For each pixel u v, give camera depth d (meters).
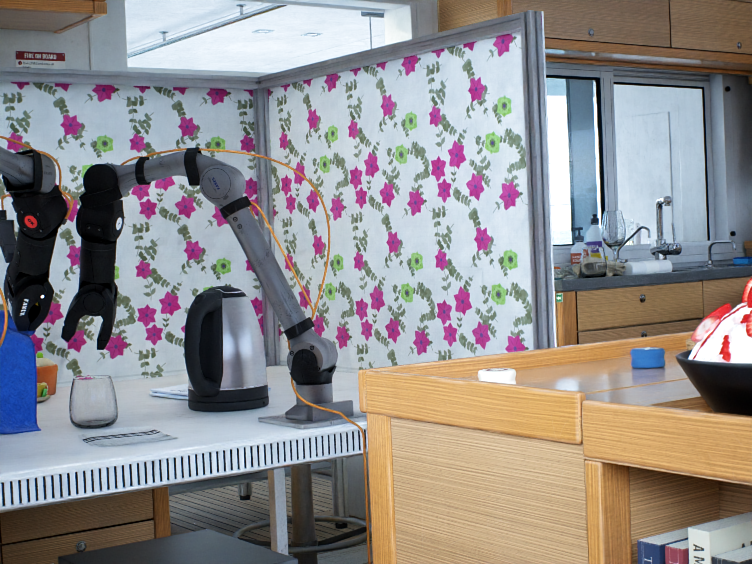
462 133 2.696
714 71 5.099
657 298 4.272
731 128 5.411
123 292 3.113
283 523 3.331
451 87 2.717
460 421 1.321
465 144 2.690
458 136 2.707
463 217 2.708
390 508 1.436
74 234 3.039
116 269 3.103
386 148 2.915
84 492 1.909
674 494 1.237
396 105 2.876
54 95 3.009
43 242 2.192
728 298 4.483
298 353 2.226
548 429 1.214
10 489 1.842
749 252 5.441
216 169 2.266
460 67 2.689
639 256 5.091
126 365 3.118
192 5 5.499
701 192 5.590
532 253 2.499
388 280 2.936
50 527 3.110
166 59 7.058
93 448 2.068
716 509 1.273
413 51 2.768
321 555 4.434
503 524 1.284
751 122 5.509
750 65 5.047
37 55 3.664
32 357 2.318
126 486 1.945
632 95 5.908
